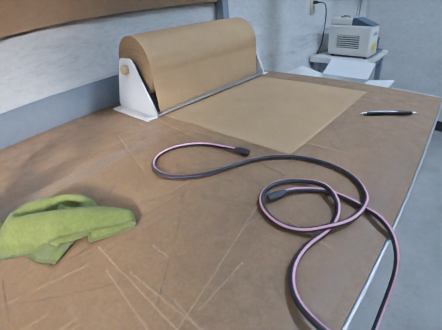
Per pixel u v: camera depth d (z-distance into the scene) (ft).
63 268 1.025
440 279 3.728
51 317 0.843
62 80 2.367
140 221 1.230
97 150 1.908
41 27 2.017
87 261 1.050
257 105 2.391
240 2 3.699
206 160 1.648
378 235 1.031
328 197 1.256
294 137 1.802
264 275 0.936
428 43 6.885
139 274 0.982
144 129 2.155
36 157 1.918
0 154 2.048
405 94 2.375
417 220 4.823
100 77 2.632
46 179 1.629
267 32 4.383
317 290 0.865
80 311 0.862
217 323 0.804
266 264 0.974
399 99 2.272
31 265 1.044
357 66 4.495
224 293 0.890
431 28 6.637
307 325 0.770
